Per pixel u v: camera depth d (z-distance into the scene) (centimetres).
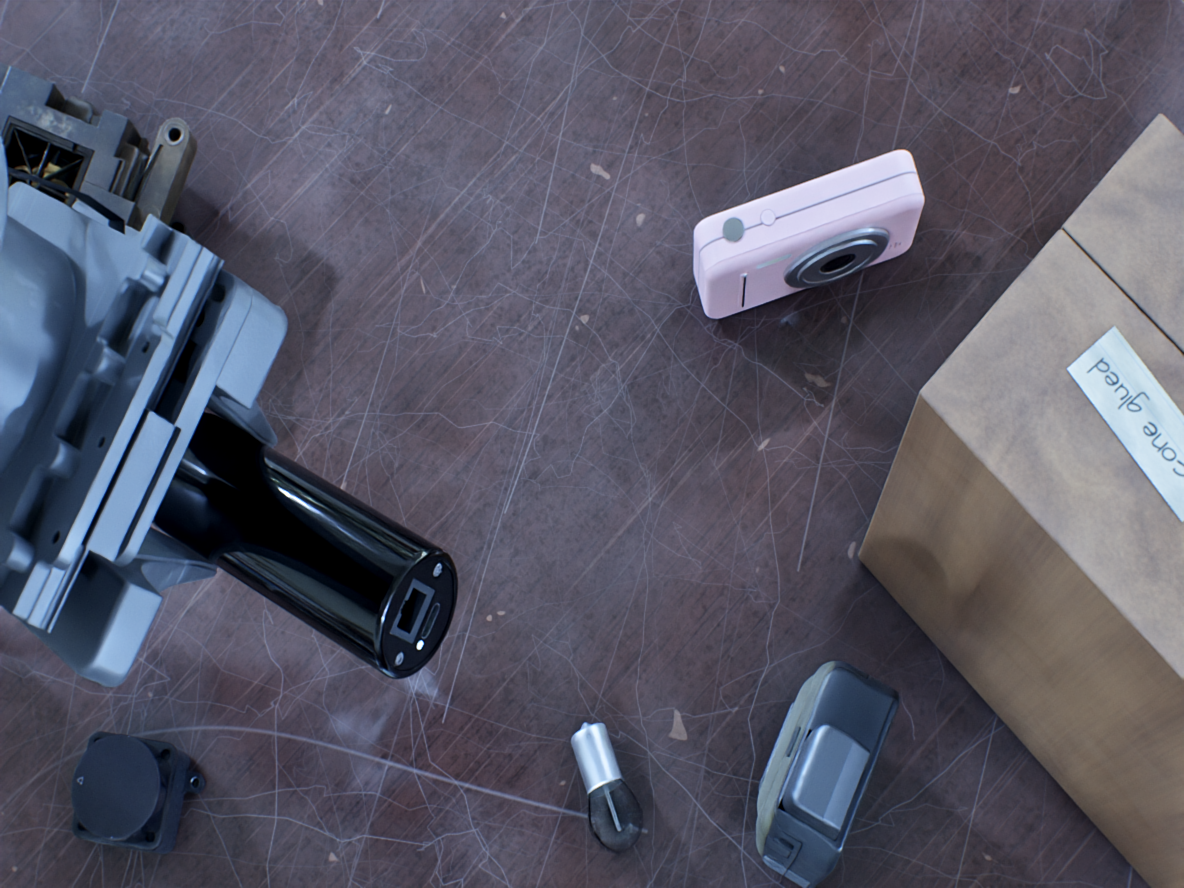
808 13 86.7
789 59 86.2
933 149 85.0
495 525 82.4
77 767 77.6
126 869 80.1
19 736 81.5
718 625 81.1
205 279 43.2
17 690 81.9
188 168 82.7
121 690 81.7
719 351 83.6
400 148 86.2
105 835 76.9
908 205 78.7
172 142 81.8
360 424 83.6
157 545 51.1
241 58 87.5
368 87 86.9
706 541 81.8
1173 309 59.8
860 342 83.4
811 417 82.8
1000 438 59.2
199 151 86.6
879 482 82.0
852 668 68.1
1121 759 68.5
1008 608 67.4
